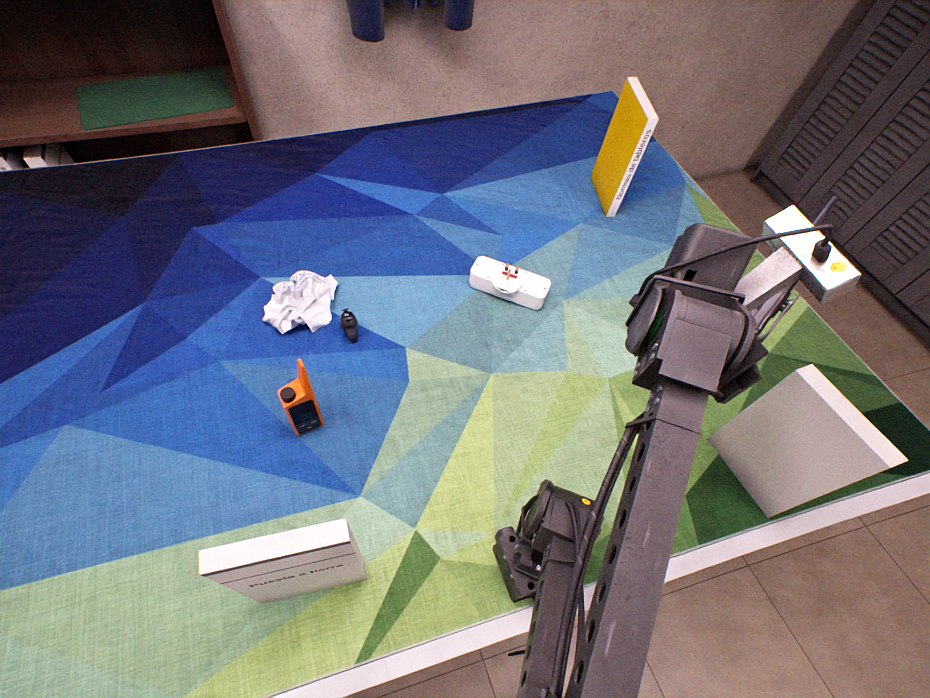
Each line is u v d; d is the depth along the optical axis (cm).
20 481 76.6
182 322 93.8
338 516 75.6
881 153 187.8
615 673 28.9
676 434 33.9
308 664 65.1
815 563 146.4
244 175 117.3
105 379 86.6
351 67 151.5
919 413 175.0
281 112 156.4
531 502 64.5
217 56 137.9
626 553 31.3
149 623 66.9
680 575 73.2
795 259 41.1
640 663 29.1
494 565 72.6
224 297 97.5
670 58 182.5
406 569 71.9
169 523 74.0
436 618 68.6
